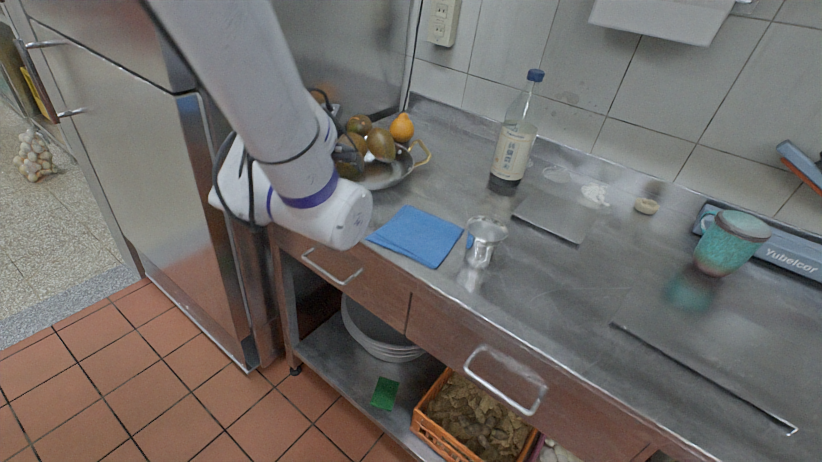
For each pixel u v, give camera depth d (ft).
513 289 2.336
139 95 2.786
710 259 2.504
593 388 1.892
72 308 5.257
